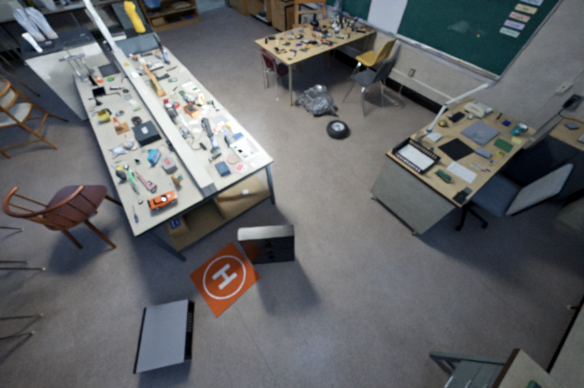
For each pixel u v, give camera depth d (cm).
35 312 194.2
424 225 213.2
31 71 422.4
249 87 395.5
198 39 505.1
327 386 167.5
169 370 172.3
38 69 261.1
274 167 290.0
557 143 226.8
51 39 270.4
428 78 338.2
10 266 216.4
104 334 185.3
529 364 104.3
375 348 180.9
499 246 230.6
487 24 257.1
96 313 194.0
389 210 254.3
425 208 201.4
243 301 200.0
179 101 243.7
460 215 251.1
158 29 524.6
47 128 330.7
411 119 347.3
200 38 508.1
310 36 347.1
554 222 246.7
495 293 205.0
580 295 204.4
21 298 200.4
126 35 301.4
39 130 295.4
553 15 218.3
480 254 225.7
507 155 202.9
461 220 238.3
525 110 269.6
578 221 232.8
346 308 197.3
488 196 209.4
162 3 527.8
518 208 186.9
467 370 131.4
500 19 247.0
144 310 180.8
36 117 345.1
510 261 221.8
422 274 214.2
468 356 139.5
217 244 230.2
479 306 198.8
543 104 254.9
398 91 386.1
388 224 244.2
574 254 226.2
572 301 201.5
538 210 255.4
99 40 499.4
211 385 167.4
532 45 238.9
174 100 244.7
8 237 233.3
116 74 274.7
